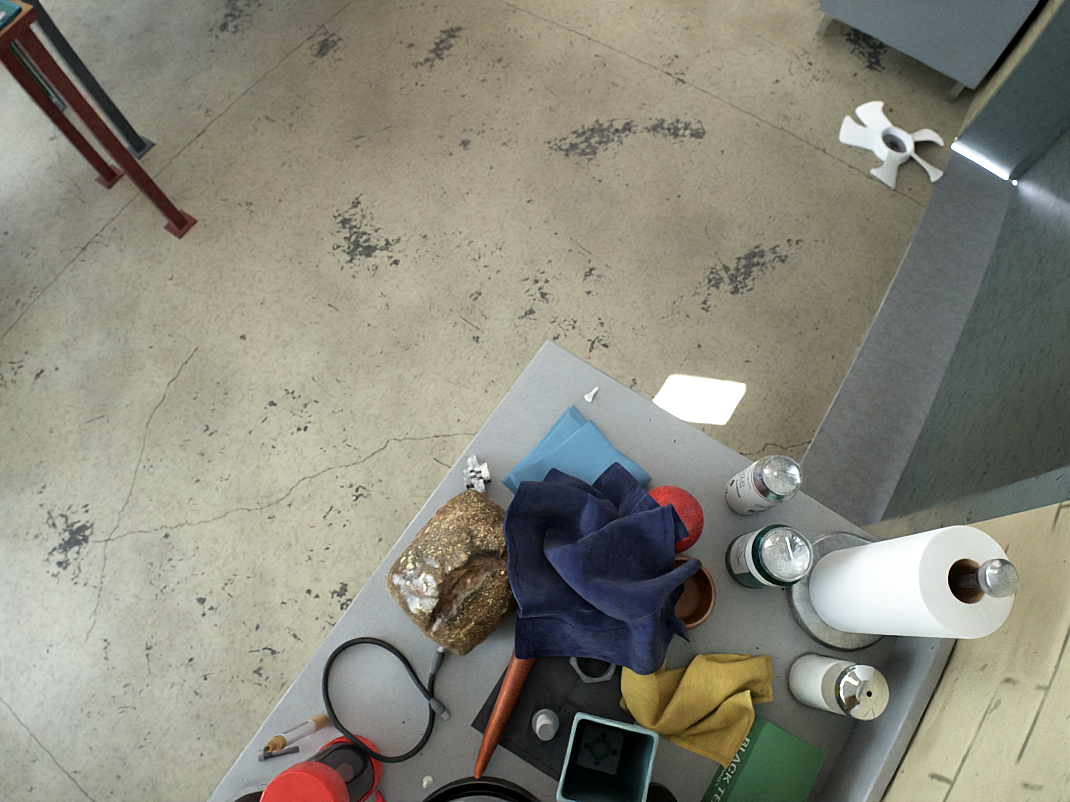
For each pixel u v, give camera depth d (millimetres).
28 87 1579
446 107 2130
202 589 1570
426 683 674
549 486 674
